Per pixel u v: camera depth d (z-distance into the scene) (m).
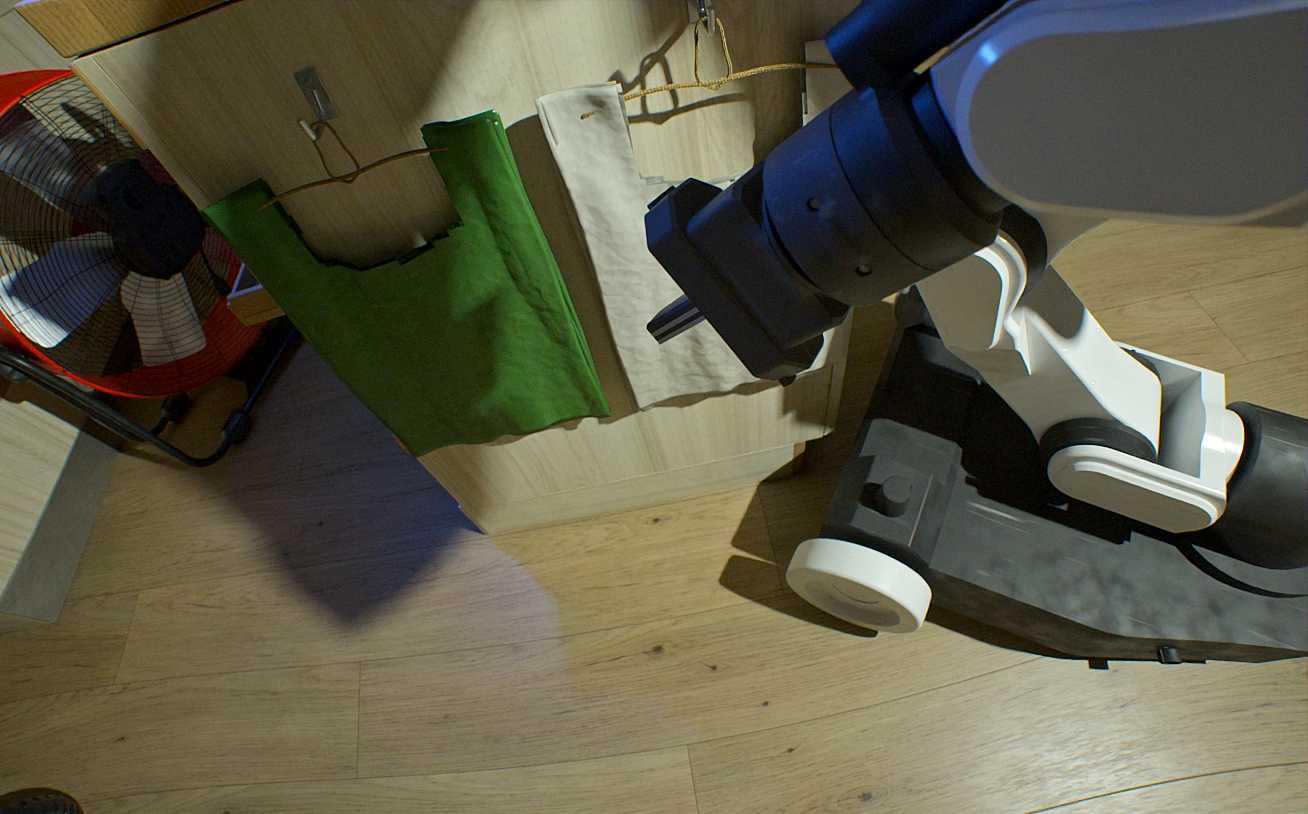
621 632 0.953
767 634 0.913
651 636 0.942
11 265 1.214
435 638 0.992
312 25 0.385
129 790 0.905
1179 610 0.661
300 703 0.955
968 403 0.860
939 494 0.789
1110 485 0.646
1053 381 0.642
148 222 1.016
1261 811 0.662
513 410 0.741
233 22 0.371
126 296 1.139
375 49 0.409
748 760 0.814
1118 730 0.733
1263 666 0.740
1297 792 0.667
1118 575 0.700
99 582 1.158
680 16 0.424
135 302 1.155
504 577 1.036
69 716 0.997
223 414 1.369
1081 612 0.687
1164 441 0.708
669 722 0.864
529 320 0.627
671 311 0.371
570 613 0.983
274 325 1.511
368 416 1.283
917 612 0.746
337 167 0.482
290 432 1.298
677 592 0.975
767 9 0.426
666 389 0.753
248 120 0.431
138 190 0.991
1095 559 0.718
